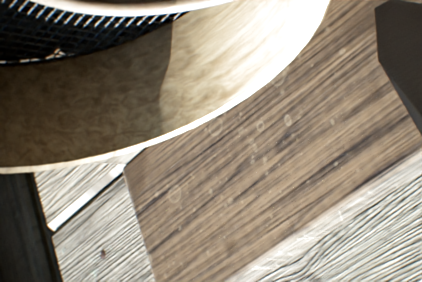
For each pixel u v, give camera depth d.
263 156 0.479
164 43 0.431
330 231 0.470
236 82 0.410
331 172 0.450
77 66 0.431
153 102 0.424
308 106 0.461
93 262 0.621
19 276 0.842
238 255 0.487
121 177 0.607
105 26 0.420
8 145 0.404
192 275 0.509
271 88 0.478
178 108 0.420
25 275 0.836
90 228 0.625
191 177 0.514
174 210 0.521
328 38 0.455
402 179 0.437
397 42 0.065
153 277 0.581
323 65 0.457
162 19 0.430
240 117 0.492
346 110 0.446
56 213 0.649
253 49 0.406
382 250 0.470
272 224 0.473
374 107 0.435
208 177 0.505
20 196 0.848
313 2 0.370
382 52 0.065
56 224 0.653
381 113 0.432
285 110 0.471
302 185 0.461
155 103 0.423
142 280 0.588
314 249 0.498
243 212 0.487
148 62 0.430
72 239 0.637
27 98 0.419
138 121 0.421
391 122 0.428
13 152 0.403
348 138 0.444
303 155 0.462
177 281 0.517
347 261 0.484
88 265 0.624
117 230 0.606
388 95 0.430
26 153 0.406
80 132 0.418
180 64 0.425
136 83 0.428
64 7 0.226
